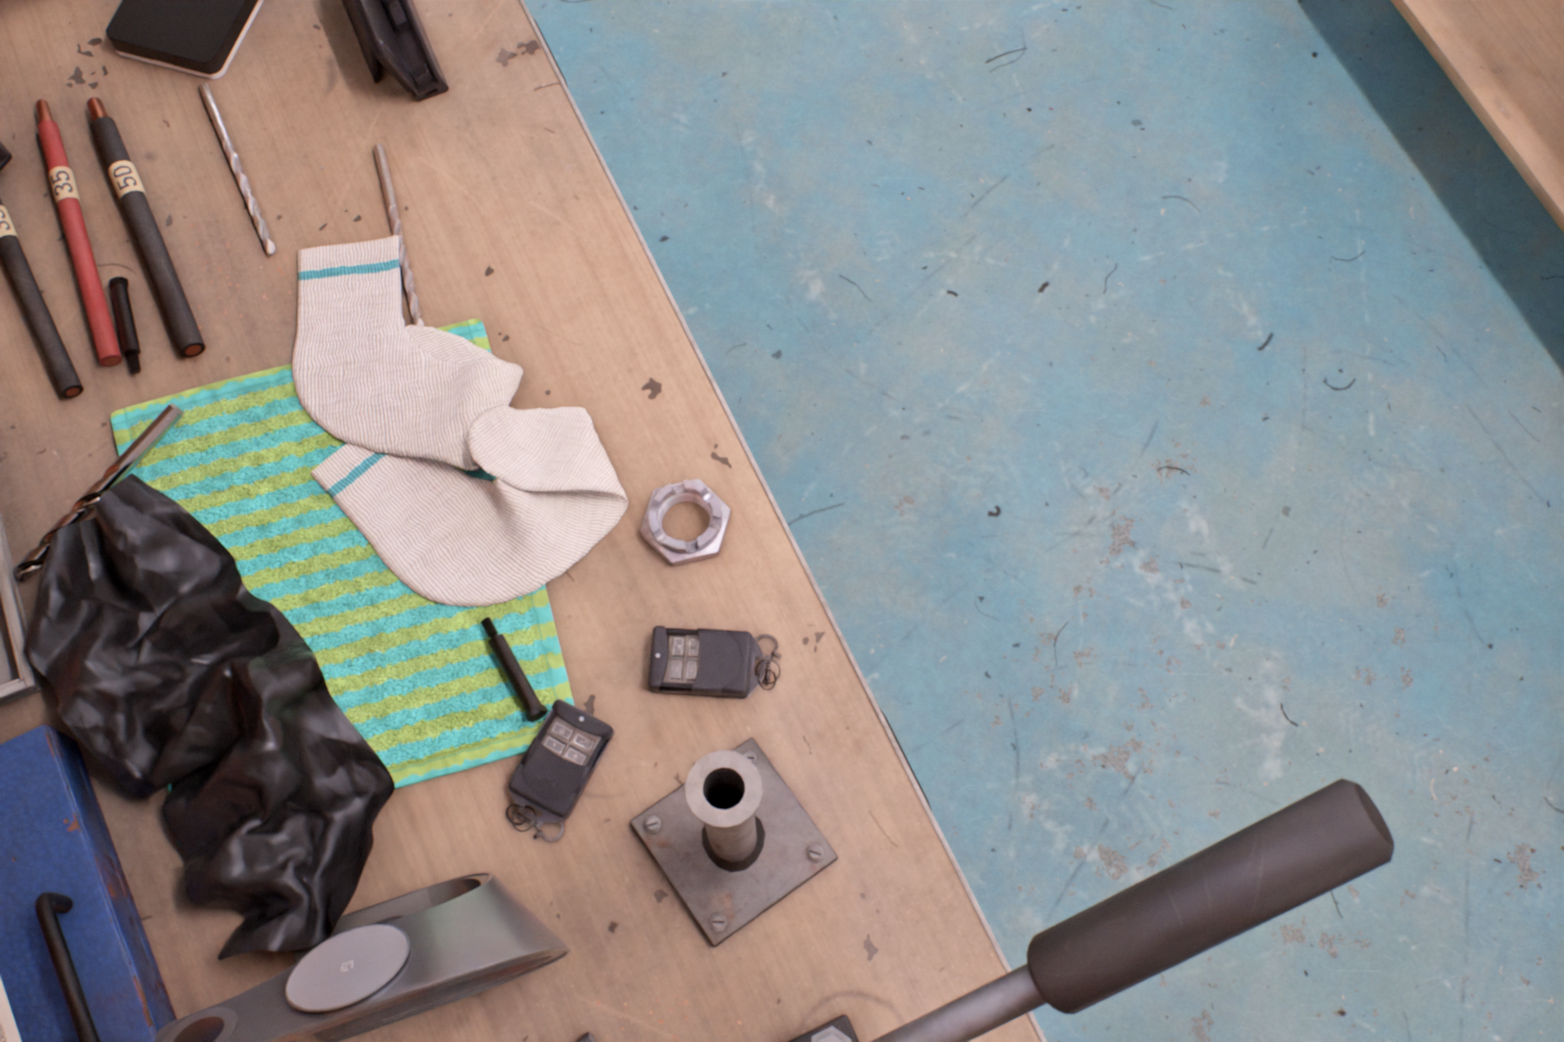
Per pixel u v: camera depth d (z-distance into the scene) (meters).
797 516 1.808
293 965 0.710
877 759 0.818
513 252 0.926
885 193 1.963
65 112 0.961
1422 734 1.718
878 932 0.787
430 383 0.883
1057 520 1.807
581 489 0.849
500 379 0.867
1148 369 1.877
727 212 1.952
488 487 0.863
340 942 0.711
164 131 0.956
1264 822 0.460
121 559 0.826
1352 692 1.735
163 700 0.807
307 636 0.836
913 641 1.754
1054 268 1.926
